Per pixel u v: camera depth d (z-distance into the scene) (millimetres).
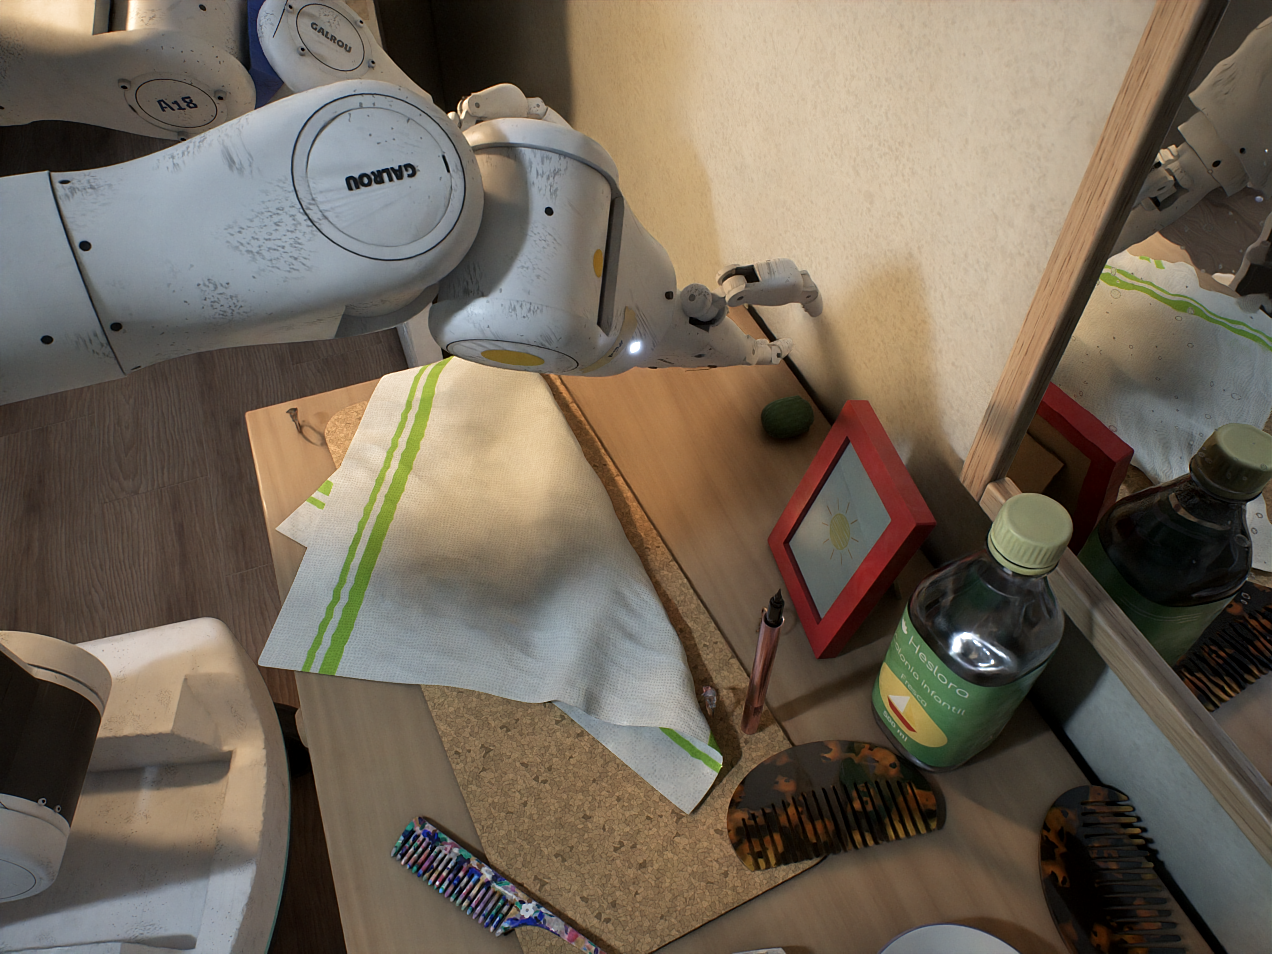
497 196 404
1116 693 556
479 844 554
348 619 648
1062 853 548
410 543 684
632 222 455
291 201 356
